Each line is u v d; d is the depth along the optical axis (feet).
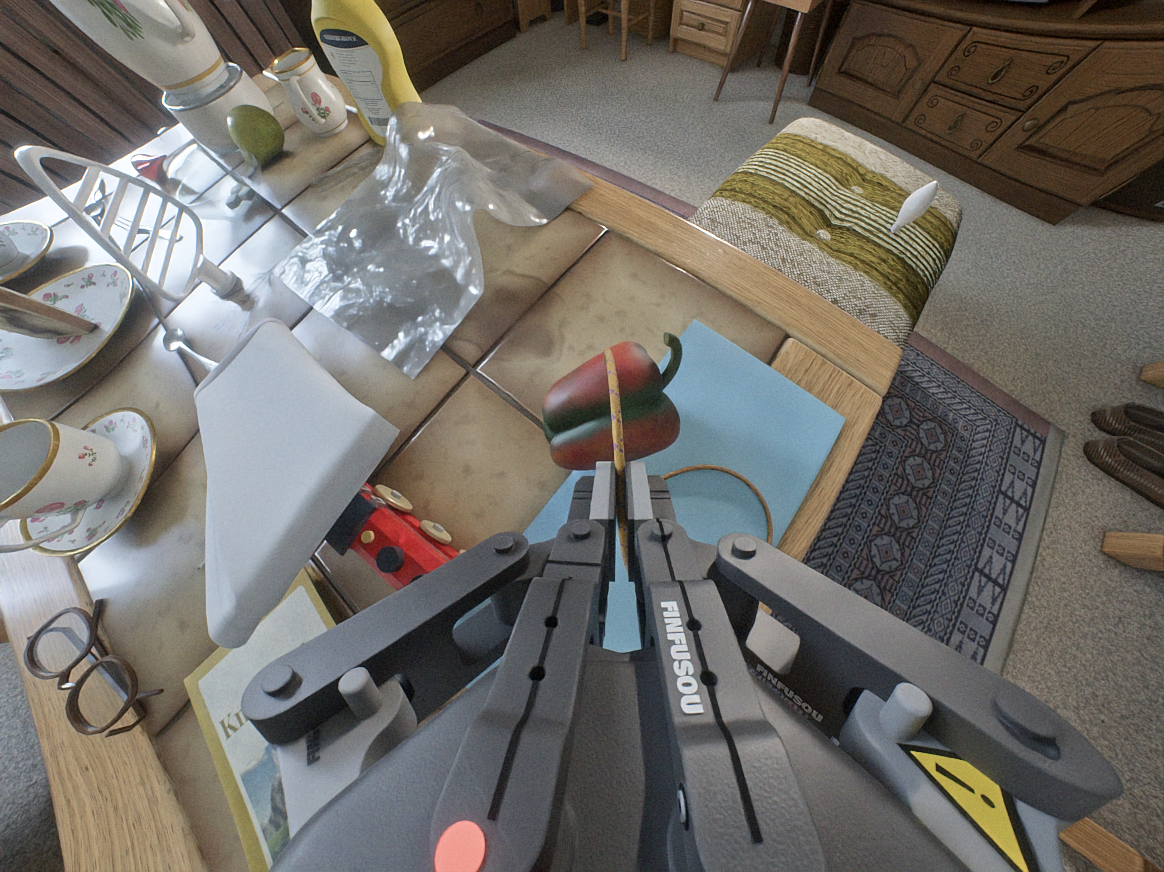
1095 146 2.835
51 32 2.608
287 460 0.538
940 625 2.166
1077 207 3.172
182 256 1.256
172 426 0.978
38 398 1.058
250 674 0.704
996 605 2.166
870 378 0.897
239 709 0.678
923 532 2.391
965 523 2.381
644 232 1.098
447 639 0.214
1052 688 1.986
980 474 2.492
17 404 1.054
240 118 1.227
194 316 1.128
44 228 1.311
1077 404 2.645
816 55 3.964
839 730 0.177
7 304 0.954
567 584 0.206
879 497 2.505
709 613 0.179
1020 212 3.453
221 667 0.710
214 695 0.689
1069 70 2.670
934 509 2.439
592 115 4.247
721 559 0.243
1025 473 2.461
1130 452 2.395
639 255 1.069
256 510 0.497
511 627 0.266
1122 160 2.820
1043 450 2.510
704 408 0.885
